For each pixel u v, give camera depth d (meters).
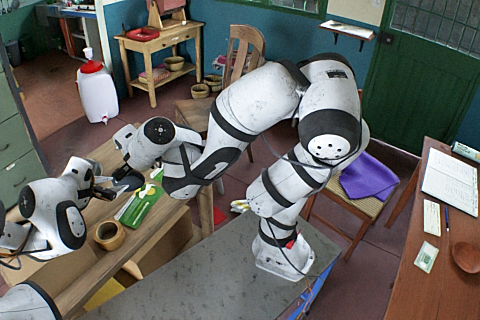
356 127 0.428
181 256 0.946
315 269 0.929
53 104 3.002
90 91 2.507
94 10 3.354
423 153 1.354
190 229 1.536
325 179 0.634
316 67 0.492
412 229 0.977
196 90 3.252
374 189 1.538
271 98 0.464
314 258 0.963
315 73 0.483
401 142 2.584
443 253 0.888
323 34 2.456
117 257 0.864
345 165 0.577
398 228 1.887
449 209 1.055
